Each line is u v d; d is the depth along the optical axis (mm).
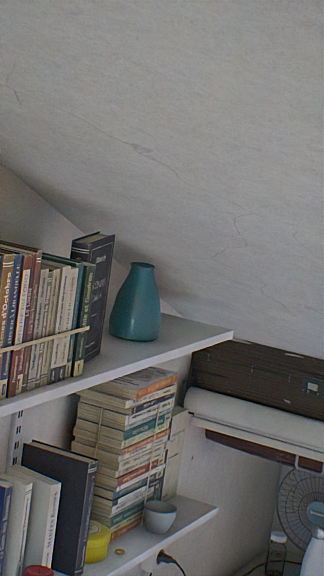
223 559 3678
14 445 2479
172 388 2735
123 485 2639
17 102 1897
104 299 2386
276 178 1839
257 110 1605
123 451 2601
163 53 1527
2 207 2295
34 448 2453
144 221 2325
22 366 2079
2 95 1889
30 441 2555
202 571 3549
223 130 1718
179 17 1412
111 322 2582
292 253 2201
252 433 3062
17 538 2304
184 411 2908
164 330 2698
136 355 2449
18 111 1938
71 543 2436
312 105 1530
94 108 1807
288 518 3663
